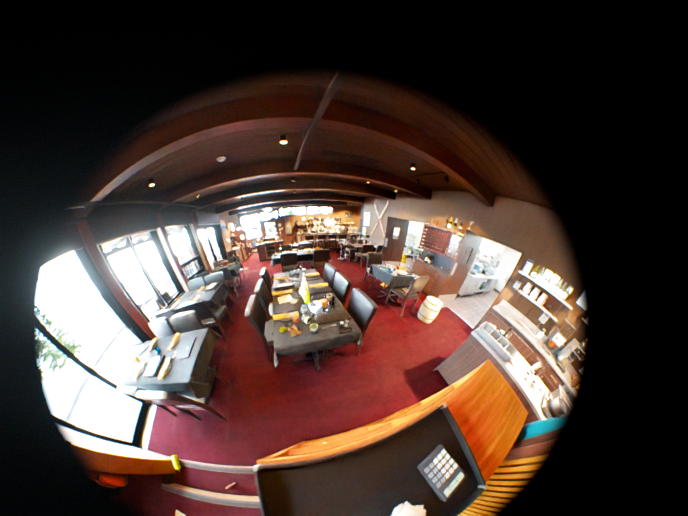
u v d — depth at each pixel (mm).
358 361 1824
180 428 1032
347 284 1689
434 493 108
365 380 1597
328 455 252
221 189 2071
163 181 756
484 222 1116
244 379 1669
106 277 651
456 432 215
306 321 1323
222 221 4454
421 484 143
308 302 1642
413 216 2803
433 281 2764
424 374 1531
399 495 137
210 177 1229
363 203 4671
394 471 194
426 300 2154
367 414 1269
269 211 6769
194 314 1401
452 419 243
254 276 4545
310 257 3775
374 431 500
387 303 2878
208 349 1308
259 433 1149
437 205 1933
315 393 1519
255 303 1466
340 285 1866
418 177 1349
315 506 147
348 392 1499
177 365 991
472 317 2362
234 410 1334
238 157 979
